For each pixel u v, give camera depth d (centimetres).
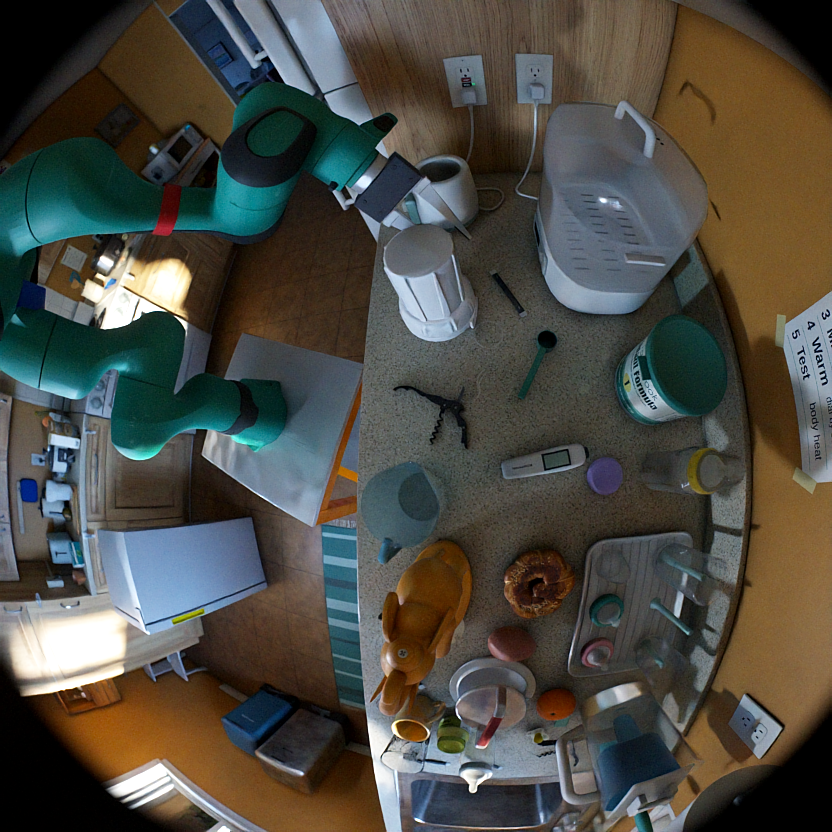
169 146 115.1
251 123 16.8
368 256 171.7
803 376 16.3
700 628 26.7
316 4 15.8
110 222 14.7
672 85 20.9
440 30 23.5
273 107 18.1
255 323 181.0
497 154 51.5
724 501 30.1
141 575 68.6
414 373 49.8
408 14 20.1
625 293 36.9
